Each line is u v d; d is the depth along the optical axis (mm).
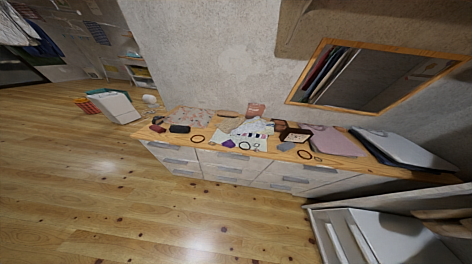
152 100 2058
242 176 809
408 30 414
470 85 521
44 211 775
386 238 555
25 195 836
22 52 1506
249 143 570
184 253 686
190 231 771
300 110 749
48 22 2391
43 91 2232
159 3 442
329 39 448
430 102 603
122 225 759
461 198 386
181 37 519
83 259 628
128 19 493
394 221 623
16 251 626
